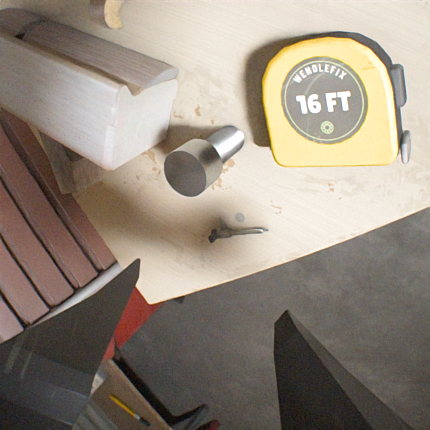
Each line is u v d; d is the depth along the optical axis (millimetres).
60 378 79
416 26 206
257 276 1370
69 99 268
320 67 206
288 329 158
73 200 828
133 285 134
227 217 328
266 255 322
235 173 308
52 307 768
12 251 764
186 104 308
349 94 204
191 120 311
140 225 385
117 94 245
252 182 303
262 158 292
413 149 233
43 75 274
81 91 260
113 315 111
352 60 196
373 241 1100
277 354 157
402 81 200
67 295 764
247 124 288
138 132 285
